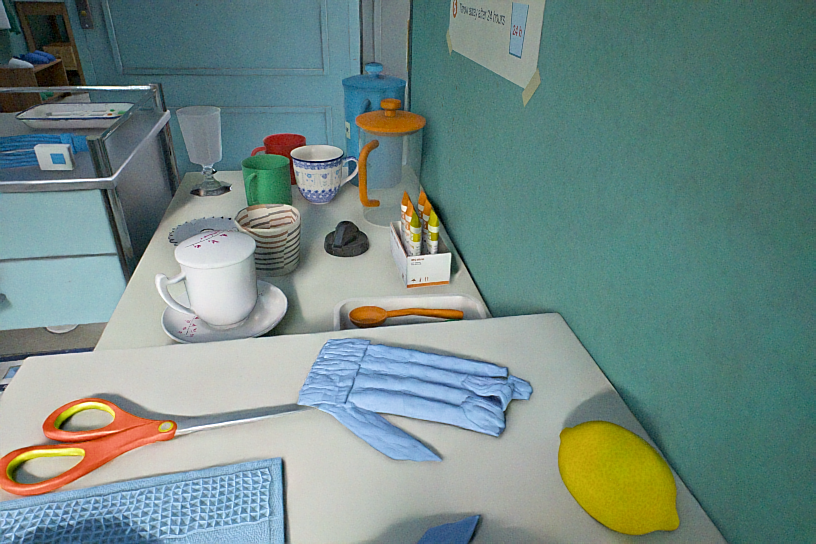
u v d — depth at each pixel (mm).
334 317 654
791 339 265
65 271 834
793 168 257
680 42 329
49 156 772
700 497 338
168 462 351
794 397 265
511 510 326
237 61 2047
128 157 840
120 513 315
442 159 947
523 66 565
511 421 390
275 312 677
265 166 996
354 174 1015
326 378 412
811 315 253
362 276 779
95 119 950
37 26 4953
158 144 1101
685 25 323
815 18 241
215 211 964
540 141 538
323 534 310
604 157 423
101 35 1949
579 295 479
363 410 389
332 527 314
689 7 319
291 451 361
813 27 242
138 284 745
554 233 521
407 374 417
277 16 1989
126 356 442
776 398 276
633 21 374
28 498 322
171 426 366
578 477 305
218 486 332
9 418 380
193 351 449
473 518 316
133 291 730
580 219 468
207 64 2039
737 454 305
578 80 455
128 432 361
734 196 295
